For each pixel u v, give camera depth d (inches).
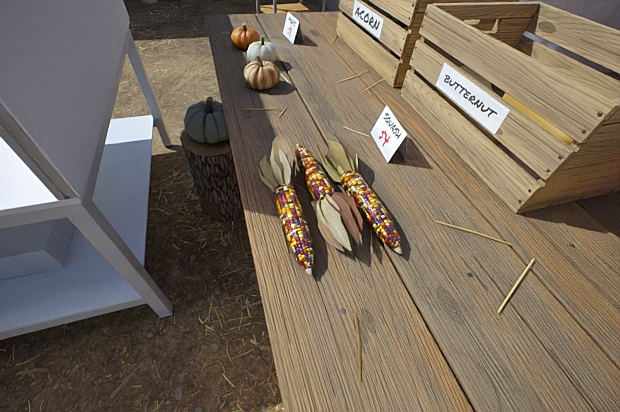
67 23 30.34
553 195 20.13
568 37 25.89
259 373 44.13
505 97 27.39
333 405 12.59
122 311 49.19
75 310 39.91
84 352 44.76
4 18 20.71
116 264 34.84
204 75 107.96
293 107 28.94
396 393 13.02
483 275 17.30
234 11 161.14
